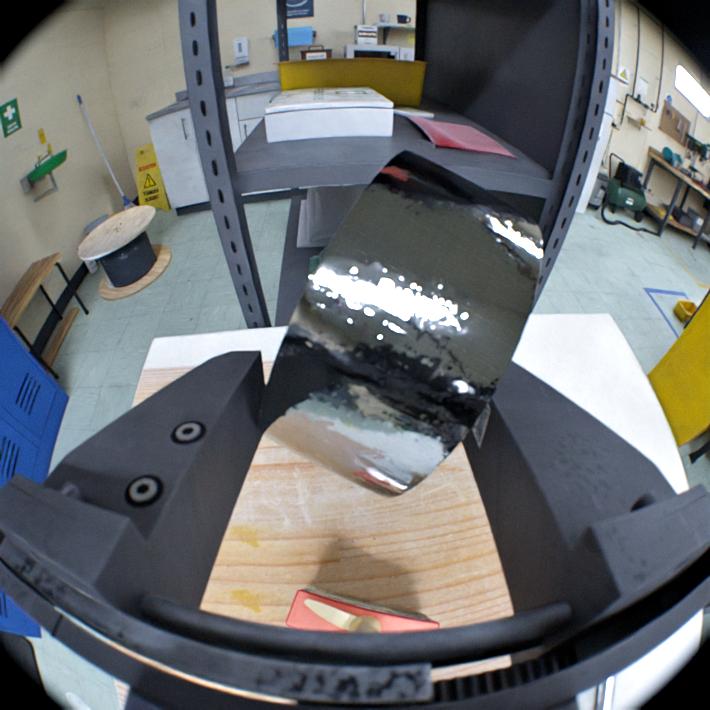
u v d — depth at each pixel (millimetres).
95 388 1231
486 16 370
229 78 1738
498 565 245
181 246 1920
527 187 390
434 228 71
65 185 1406
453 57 592
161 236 2037
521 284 70
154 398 75
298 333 73
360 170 373
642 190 2224
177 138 1677
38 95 765
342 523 280
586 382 373
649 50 972
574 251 1923
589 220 2313
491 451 73
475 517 278
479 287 69
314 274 70
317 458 97
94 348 1384
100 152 1617
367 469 89
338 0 1345
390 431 77
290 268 902
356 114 419
